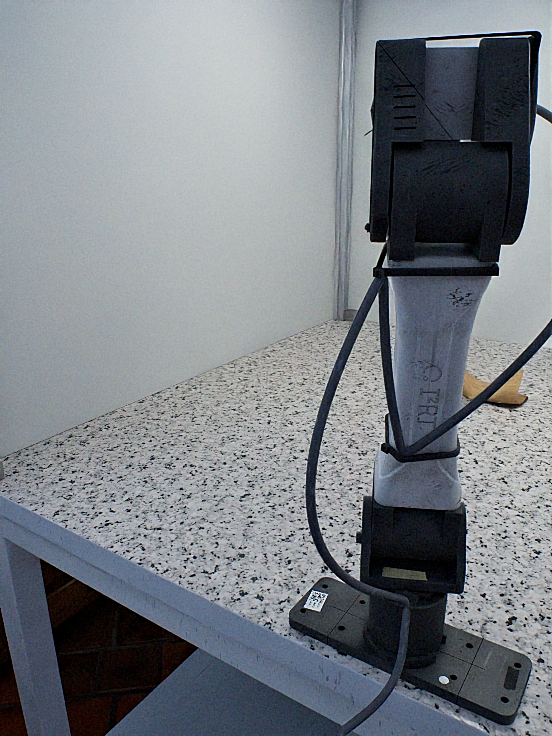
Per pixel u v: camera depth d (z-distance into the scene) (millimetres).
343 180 1489
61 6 799
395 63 355
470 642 500
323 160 1433
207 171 1102
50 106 814
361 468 817
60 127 833
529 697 457
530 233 1306
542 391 1089
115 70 892
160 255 1041
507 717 431
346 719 522
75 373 932
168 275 1066
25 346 850
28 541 765
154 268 1034
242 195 1200
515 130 342
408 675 471
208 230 1134
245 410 1013
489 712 437
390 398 400
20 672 901
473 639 503
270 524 690
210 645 604
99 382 976
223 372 1200
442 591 465
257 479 790
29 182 809
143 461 839
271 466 824
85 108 861
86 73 851
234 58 1107
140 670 1561
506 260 1350
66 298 894
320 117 1389
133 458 847
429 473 437
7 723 1401
